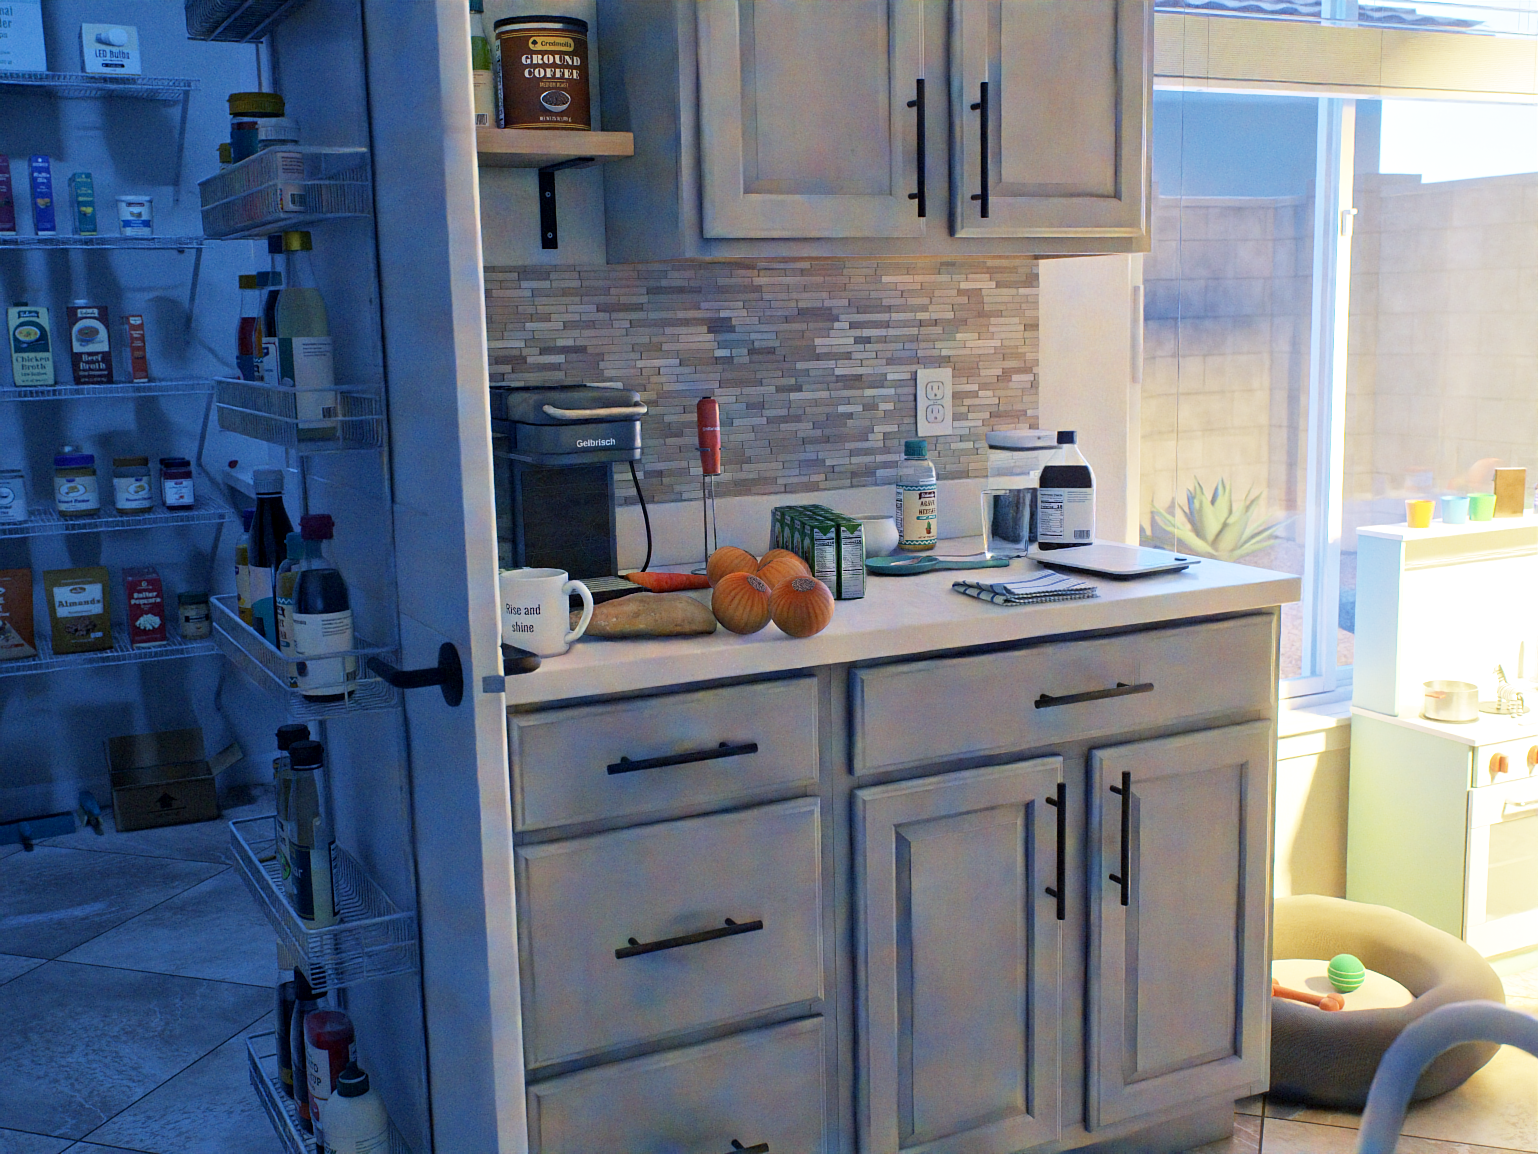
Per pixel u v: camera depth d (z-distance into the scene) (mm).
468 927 1643
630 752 1932
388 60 1609
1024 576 2328
